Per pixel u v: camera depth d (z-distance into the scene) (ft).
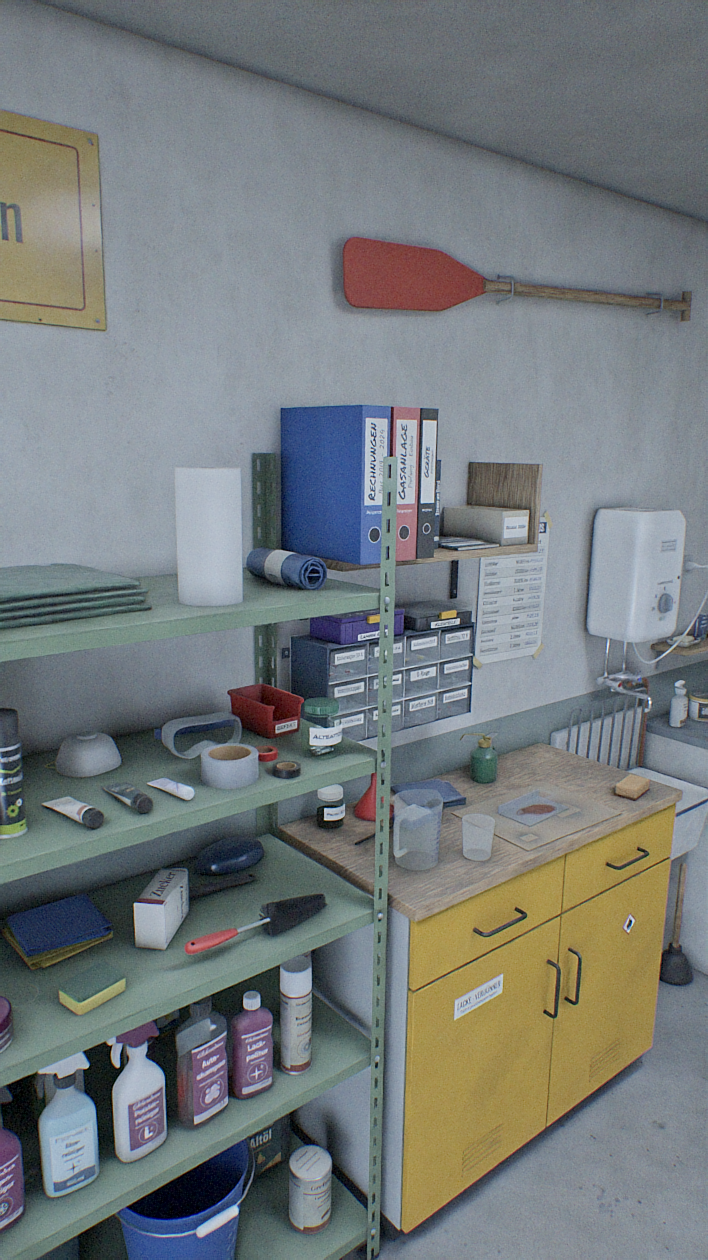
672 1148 7.528
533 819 7.098
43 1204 4.810
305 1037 5.795
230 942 5.389
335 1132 6.923
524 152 7.159
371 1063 6.037
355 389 6.699
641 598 8.585
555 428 8.310
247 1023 5.495
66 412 5.318
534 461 8.200
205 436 5.951
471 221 7.154
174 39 5.236
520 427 7.989
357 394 6.720
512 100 6.087
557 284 7.963
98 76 5.089
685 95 5.959
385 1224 6.656
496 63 5.502
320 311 6.367
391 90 5.944
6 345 5.029
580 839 6.856
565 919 6.986
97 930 5.326
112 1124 5.380
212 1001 6.576
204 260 5.717
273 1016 6.414
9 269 4.953
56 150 5.000
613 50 5.299
